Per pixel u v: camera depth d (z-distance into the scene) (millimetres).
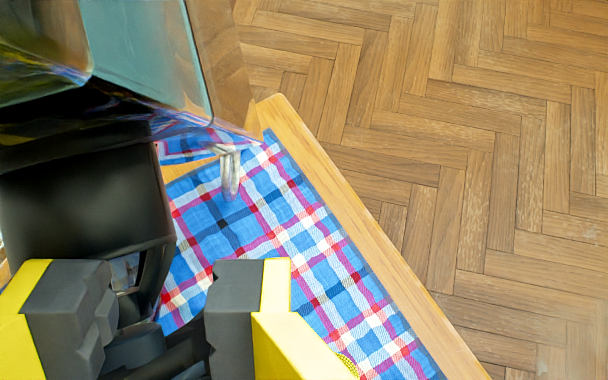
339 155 1435
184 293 377
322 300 377
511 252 1330
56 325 90
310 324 370
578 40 1606
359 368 358
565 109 1504
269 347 85
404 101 1508
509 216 1369
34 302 91
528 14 1645
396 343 365
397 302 378
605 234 1352
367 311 374
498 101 1512
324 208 406
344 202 409
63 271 98
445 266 1313
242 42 1586
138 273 140
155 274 123
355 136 1460
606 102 1516
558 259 1323
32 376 93
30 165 108
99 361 100
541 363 1220
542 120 1488
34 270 98
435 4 1656
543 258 1324
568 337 1246
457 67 1559
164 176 416
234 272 98
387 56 1572
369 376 356
